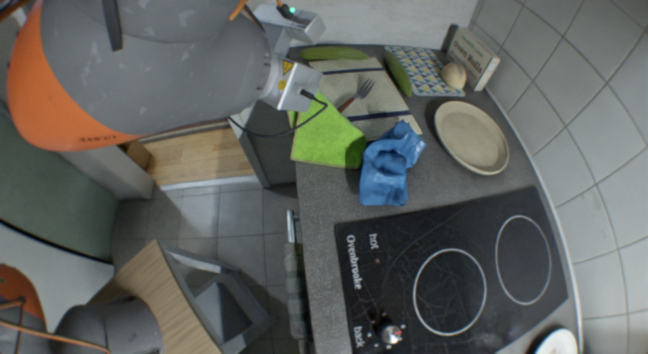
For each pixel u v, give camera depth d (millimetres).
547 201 364
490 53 437
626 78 117
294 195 1352
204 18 72
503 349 228
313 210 358
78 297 628
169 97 96
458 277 296
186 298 430
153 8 50
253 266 1138
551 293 257
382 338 239
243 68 142
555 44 266
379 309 279
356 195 372
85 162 825
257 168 1160
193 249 1162
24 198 419
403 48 613
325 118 354
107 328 242
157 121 105
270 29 197
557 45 262
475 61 491
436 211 352
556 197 344
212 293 837
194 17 67
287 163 1196
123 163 1035
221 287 887
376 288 294
